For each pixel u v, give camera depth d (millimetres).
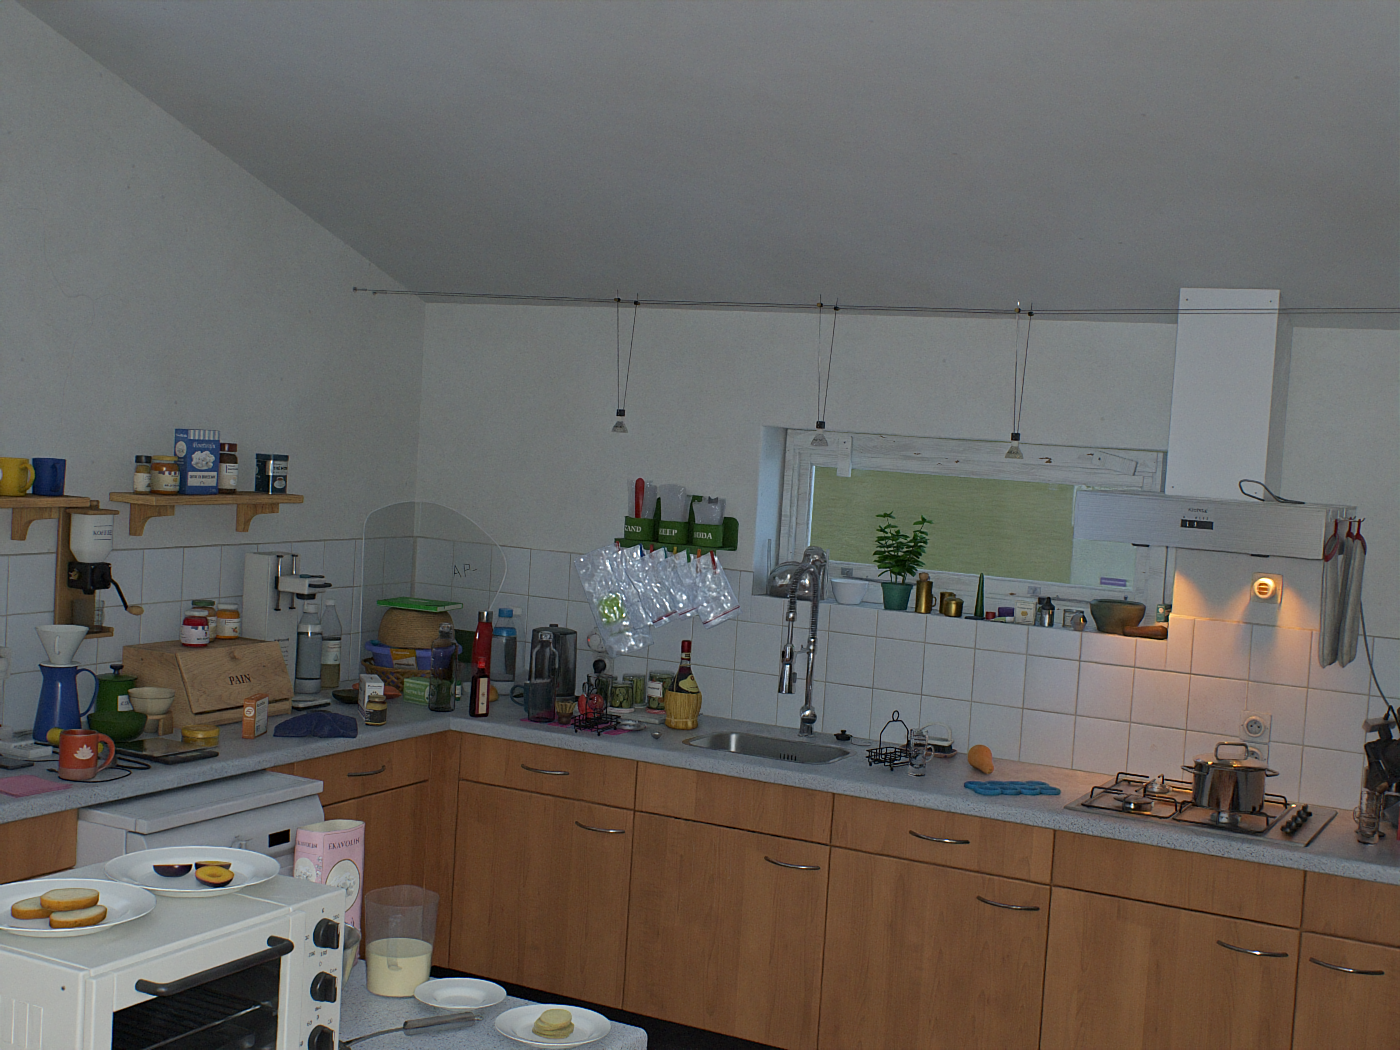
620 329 5644
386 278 5798
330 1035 2280
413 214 5240
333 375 5602
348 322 5645
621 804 4993
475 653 5755
